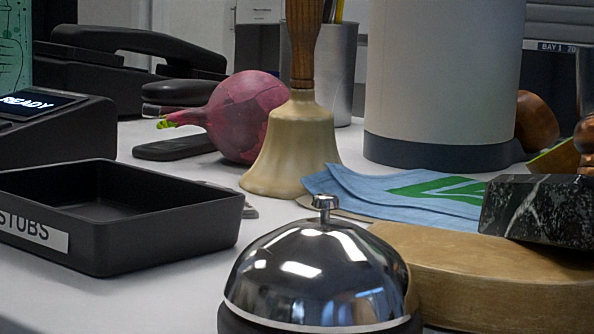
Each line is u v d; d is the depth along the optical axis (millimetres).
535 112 848
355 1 2266
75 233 493
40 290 471
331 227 409
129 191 613
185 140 829
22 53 904
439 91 767
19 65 907
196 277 500
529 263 447
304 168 678
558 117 2428
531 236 462
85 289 475
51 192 606
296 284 388
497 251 464
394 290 397
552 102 2433
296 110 685
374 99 804
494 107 779
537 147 859
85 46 930
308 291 386
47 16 1195
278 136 685
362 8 2253
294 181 675
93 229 482
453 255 456
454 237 487
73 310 447
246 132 746
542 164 713
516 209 482
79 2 3646
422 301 440
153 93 776
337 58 955
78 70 918
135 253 499
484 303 426
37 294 466
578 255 463
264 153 694
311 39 682
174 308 455
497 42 767
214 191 565
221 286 488
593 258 460
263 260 400
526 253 462
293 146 680
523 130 850
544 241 450
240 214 549
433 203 637
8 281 482
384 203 651
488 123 780
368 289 390
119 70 949
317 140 682
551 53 2396
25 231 521
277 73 7363
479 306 427
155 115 778
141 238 499
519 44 790
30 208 515
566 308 424
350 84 975
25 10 896
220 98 758
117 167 620
